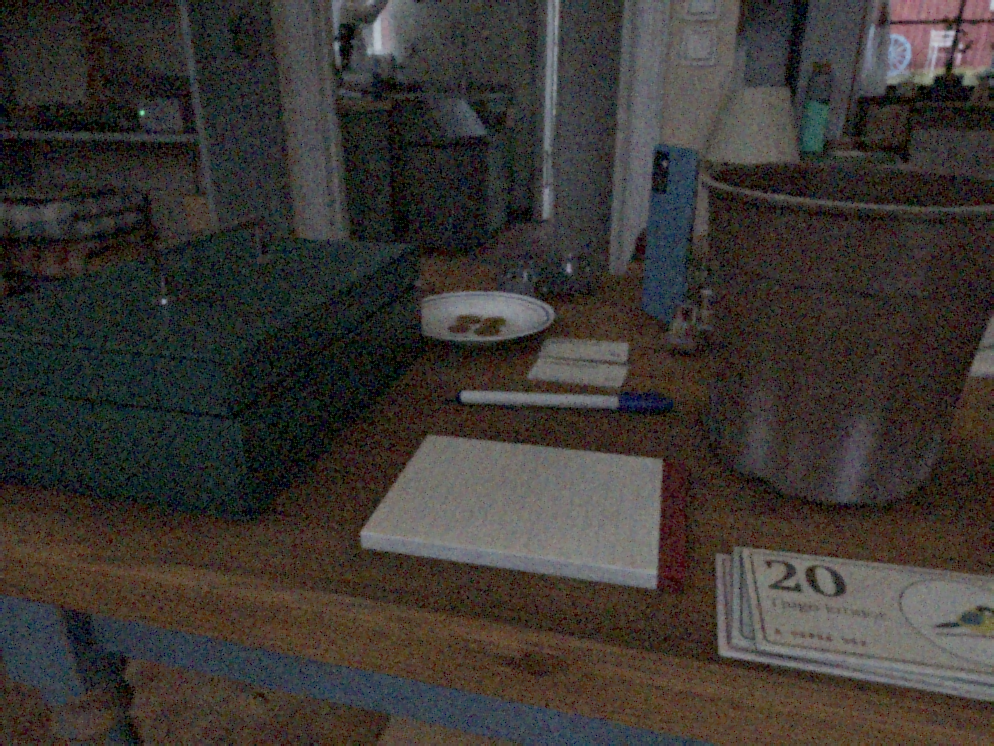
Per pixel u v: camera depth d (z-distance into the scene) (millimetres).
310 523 372
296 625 320
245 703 1253
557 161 3298
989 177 394
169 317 395
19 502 391
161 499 383
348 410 468
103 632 455
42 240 2090
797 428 374
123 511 383
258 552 350
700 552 349
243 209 1880
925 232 312
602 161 3245
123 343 357
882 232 316
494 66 5021
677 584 320
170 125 1743
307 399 415
